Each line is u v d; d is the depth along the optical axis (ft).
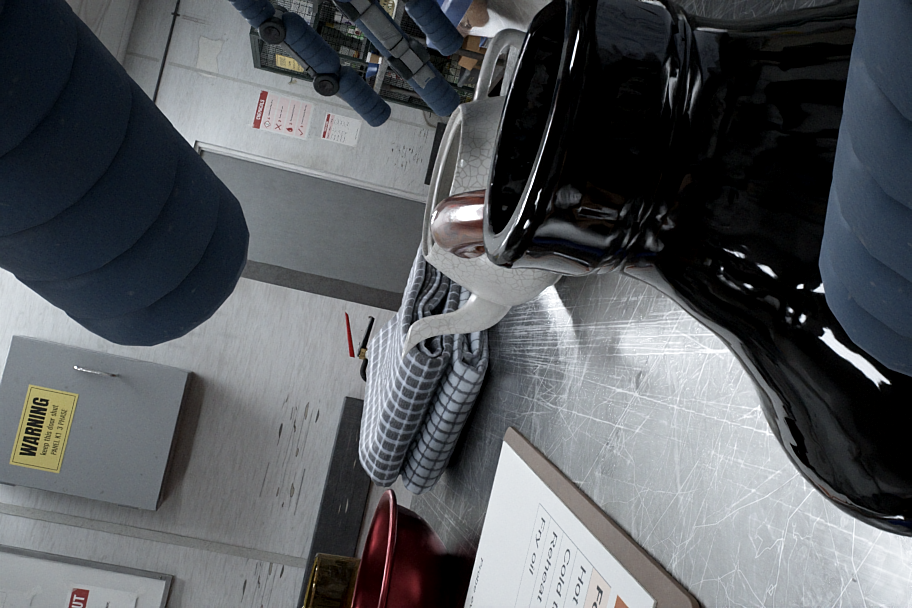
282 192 25.120
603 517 1.369
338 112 25.083
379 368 2.819
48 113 0.191
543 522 1.627
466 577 2.151
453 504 2.475
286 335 8.649
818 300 0.506
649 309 1.406
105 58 0.207
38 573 8.205
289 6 24.204
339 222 25.302
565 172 0.485
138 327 0.243
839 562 0.822
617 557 1.284
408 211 25.587
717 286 0.533
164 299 0.240
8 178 0.192
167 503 8.427
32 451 7.950
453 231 0.990
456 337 2.443
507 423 2.101
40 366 7.993
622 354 1.476
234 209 0.254
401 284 25.465
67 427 7.999
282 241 25.059
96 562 8.272
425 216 2.069
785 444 0.630
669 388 1.267
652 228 0.516
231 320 8.584
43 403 7.981
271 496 8.561
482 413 2.379
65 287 0.226
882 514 0.552
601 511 1.398
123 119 0.208
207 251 0.243
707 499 1.088
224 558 8.475
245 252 0.256
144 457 8.080
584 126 0.479
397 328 2.555
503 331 2.356
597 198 0.496
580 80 0.476
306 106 24.962
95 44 0.205
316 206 25.233
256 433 8.569
